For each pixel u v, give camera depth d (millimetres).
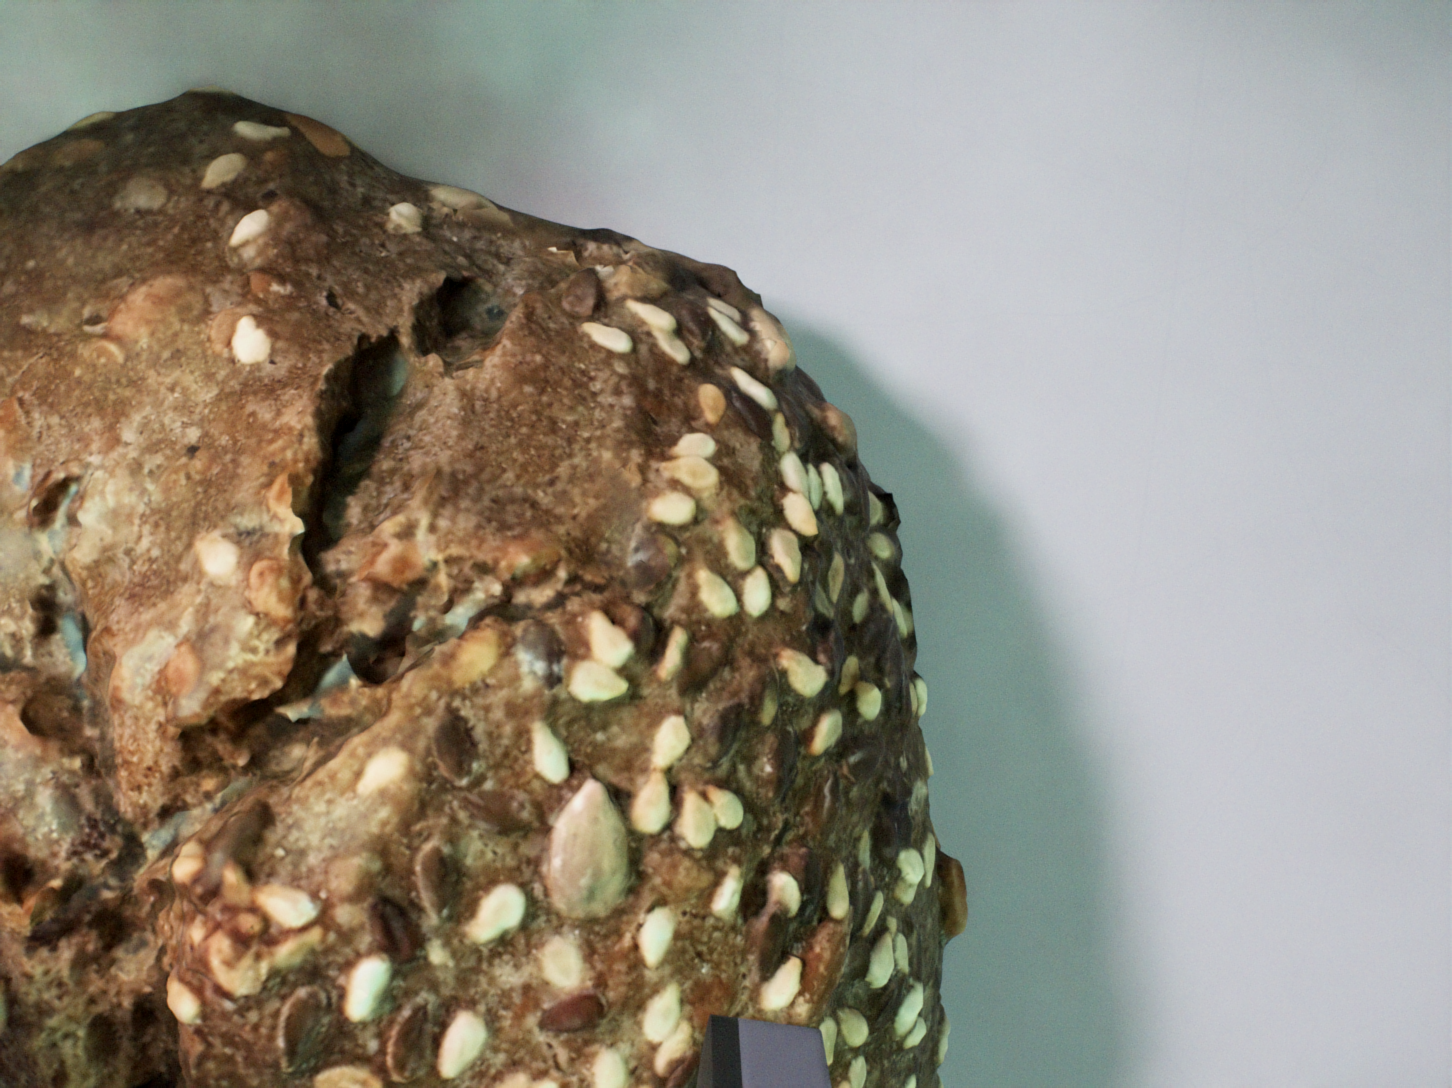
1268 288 191
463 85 183
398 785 148
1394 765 198
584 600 154
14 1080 151
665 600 157
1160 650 195
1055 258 189
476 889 151
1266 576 195
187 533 153
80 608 156
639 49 183
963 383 190
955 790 195
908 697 173
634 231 186
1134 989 200
